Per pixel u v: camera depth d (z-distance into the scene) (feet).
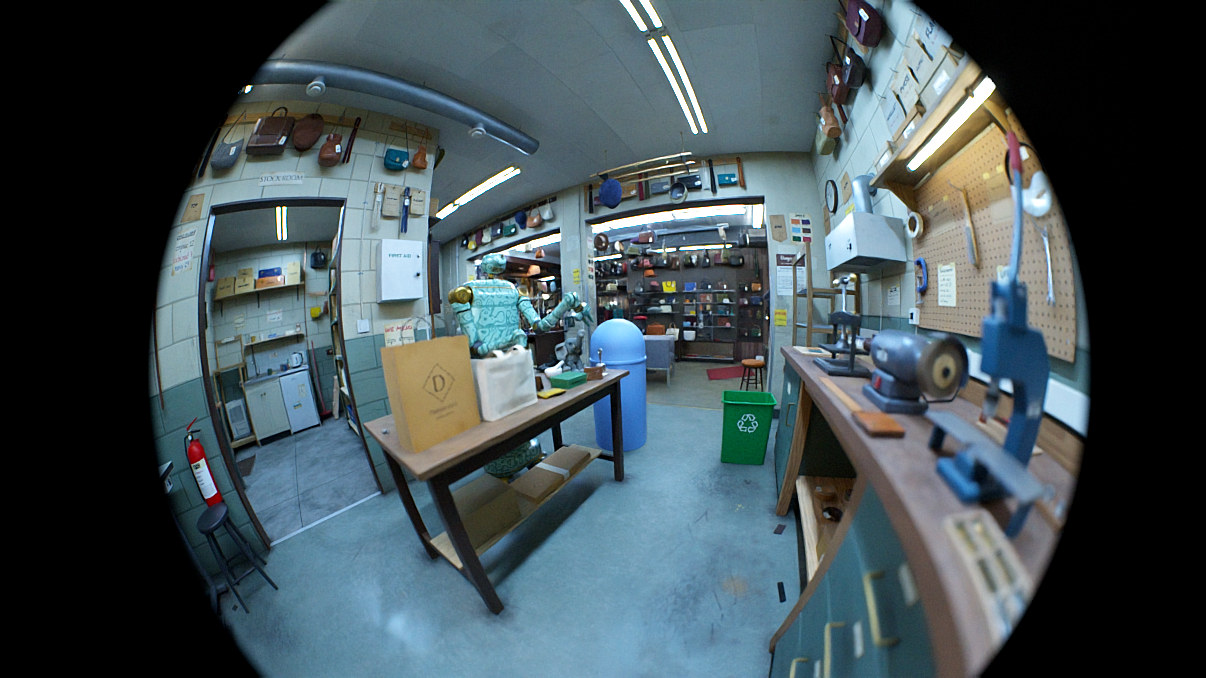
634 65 3.583
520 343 4.444
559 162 8.045
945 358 0.928
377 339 4.624
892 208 2.555
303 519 2.820
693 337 19.502
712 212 12.904
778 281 7.734
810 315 5.175
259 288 4.599
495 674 1.622
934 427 0.888
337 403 8.944
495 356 4.989
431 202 5.944
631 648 2.153
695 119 5.467
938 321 1.865
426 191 5.009
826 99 3.247
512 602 2.741
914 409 1.361
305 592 1.380
